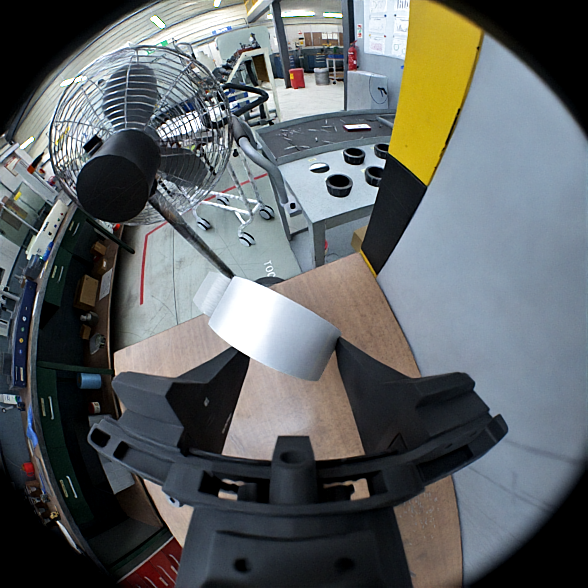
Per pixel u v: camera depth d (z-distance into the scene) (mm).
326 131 493
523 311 55
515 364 61
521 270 52
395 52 759
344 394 194
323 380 203
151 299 1368
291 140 490
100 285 1281
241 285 107
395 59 842
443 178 82
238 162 1888
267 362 90
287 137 505
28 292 418
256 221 1473
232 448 183
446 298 123
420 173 96
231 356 90
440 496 111
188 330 247
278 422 191
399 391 53
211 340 238
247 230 1451
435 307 141
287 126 544
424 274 143
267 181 1654
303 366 98
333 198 374
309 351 99
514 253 54
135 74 100
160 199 282
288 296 245
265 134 537
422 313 164
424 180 96
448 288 117
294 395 201
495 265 69
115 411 834
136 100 142
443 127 59
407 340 213
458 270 101
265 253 1346
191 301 1297
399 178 119
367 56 1059
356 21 659
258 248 1371
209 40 2238
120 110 124
